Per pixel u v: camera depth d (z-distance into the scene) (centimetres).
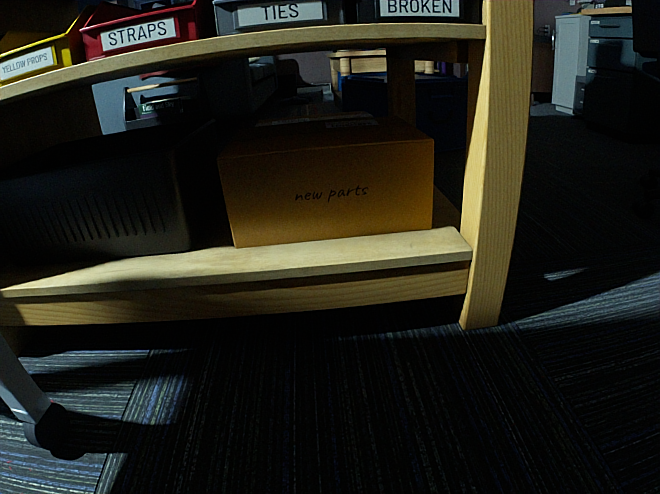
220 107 189.1
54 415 40.4
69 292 50.3
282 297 54.1
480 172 47.2
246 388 51.6
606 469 34.2
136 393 50.3
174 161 50.2
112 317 53.5
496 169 46.6
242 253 55.8
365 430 44.3
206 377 53.6
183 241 56.0
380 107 156.7
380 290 55.0
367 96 164.6
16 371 35.0
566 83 249.5
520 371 50.6
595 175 126.3
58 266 55.1
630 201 103.2
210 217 68.0
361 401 48.7
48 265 55.6
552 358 52.0
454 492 35.5
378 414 46.5
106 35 35.6
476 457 39.2
